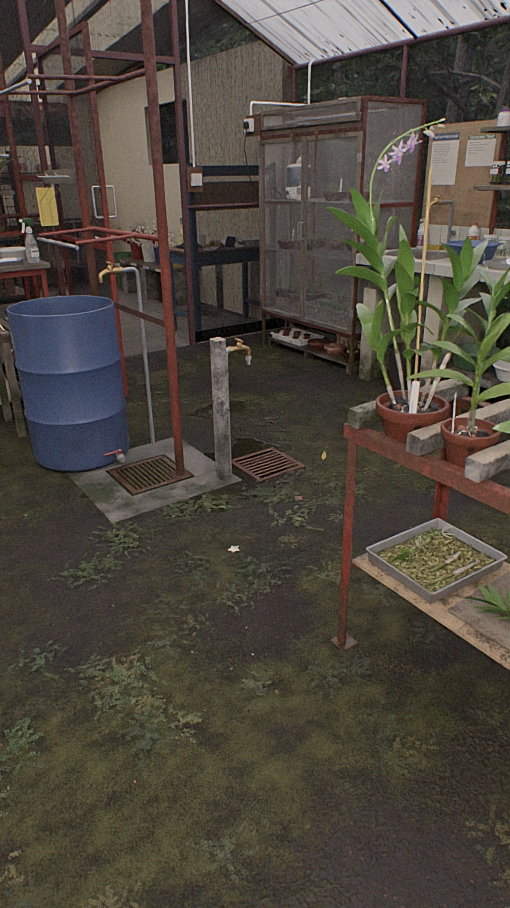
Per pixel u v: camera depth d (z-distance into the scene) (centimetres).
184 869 127.2
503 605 155.0
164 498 273.1
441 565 169.4
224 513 260.8
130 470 299.8
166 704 166.9
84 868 127.7
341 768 148.1
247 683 173.0
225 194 496.1
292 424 352.1
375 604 204.1
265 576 219.4
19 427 338.6
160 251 250.2
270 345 513.4
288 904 120.7
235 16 447.2
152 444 325.4
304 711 164.0
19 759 151.8
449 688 170.6
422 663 179.4
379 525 249.7
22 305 295.7
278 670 177.7
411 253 130.2
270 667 178.8
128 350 507.4
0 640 191.1
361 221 145.4
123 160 768.0
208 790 143.4
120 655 184.3
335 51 448.6
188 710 164.9
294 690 170.7
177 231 699.7
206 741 155.8
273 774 146.9
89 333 274.0
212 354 265.6
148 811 138.9
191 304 506.3
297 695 169.0
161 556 232.0
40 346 270.3
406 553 174.4
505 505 123.4
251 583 215.8
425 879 124.6
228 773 147.4
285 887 123.6
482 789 142.5
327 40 441.6
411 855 129.0
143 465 305.7
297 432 340.0
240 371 448.4
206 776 146.8
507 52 350.0
